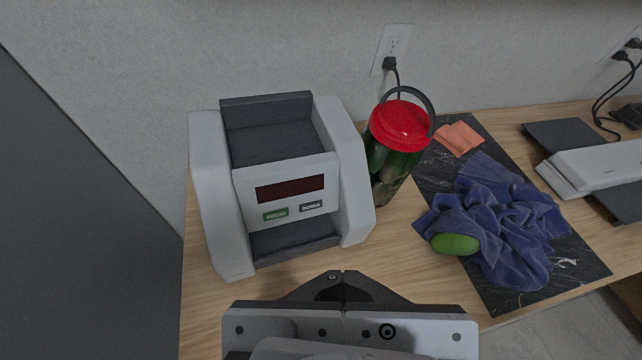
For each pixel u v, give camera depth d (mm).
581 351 1209
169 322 811
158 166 683
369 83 637
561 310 1314
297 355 64
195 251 452
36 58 412
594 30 689
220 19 435
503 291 475
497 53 666
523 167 688
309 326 82
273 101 422
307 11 460
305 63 545
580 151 631
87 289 481
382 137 380
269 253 436
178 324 878
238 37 466
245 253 356
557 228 567
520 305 464
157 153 645
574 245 556
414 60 614
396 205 563
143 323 658
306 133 460
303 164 371
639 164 629
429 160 658
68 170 479
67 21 384
